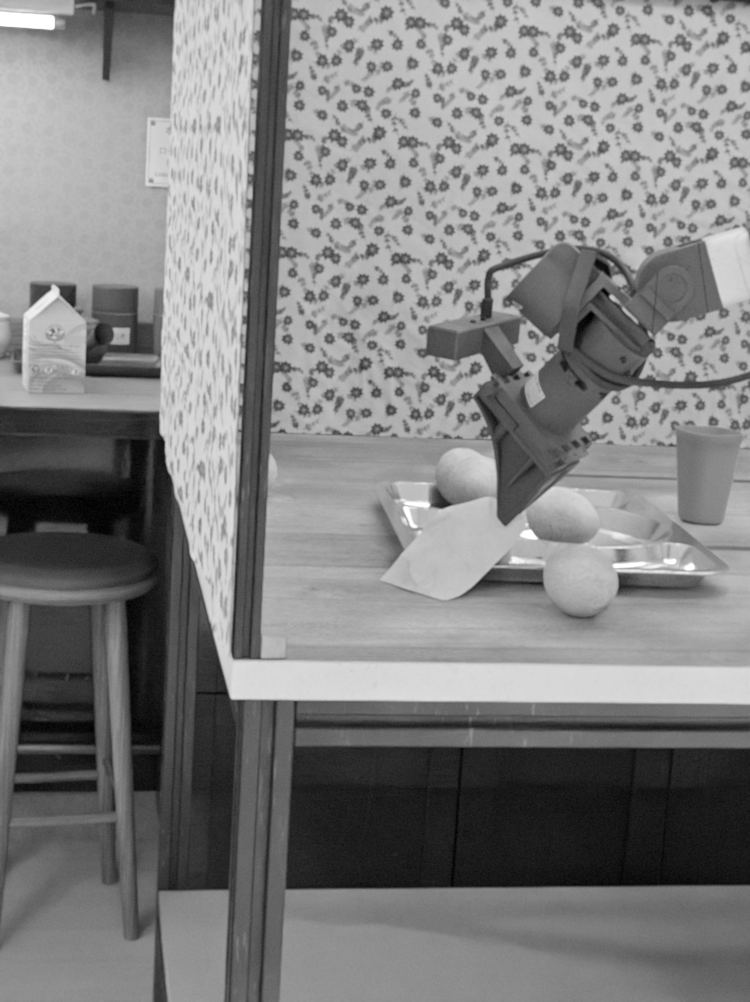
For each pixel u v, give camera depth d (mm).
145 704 3097
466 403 2395
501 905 2421
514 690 1352
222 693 2568
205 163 1598
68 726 3081
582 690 1361
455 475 1761
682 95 2356
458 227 2343
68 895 2922
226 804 2606
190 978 2155
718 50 2351
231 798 2605
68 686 3067
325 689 1328
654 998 2177
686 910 2442
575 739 1379
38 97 2891
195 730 2567
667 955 2298
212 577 1399
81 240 2947
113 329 2884
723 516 1921
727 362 2437
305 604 1483
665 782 2707
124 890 2759
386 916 2364
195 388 1731
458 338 1504
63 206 2931
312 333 2341
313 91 2279
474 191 2339
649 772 2700
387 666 1332
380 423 2378
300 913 2357
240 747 1338
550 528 1729
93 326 2768
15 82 2880
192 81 1837
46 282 2882
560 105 2332
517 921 2373
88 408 2410
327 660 1325
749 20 2349
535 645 1400
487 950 2281
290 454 2198
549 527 1729
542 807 2691
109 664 2706
